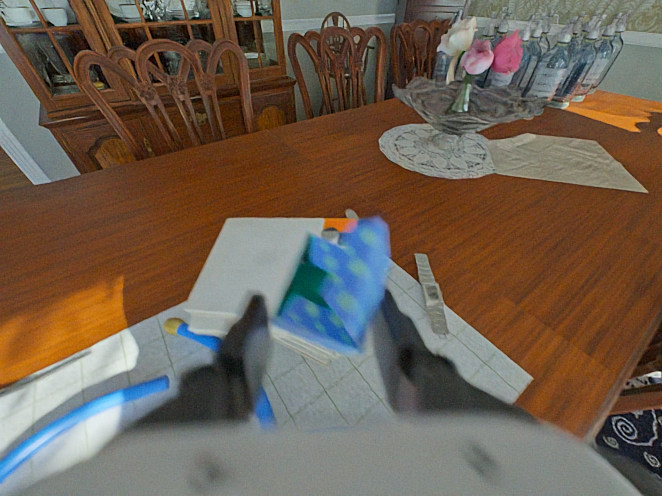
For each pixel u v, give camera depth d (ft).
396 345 0.284
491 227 1.914
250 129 3.670
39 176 5.948
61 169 6.129
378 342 0.365
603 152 2.766
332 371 1.190
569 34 3.021
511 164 2.568
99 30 4.302
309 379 1.164
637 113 3.619
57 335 1.311
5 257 1.672
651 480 0.190
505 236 1.848
